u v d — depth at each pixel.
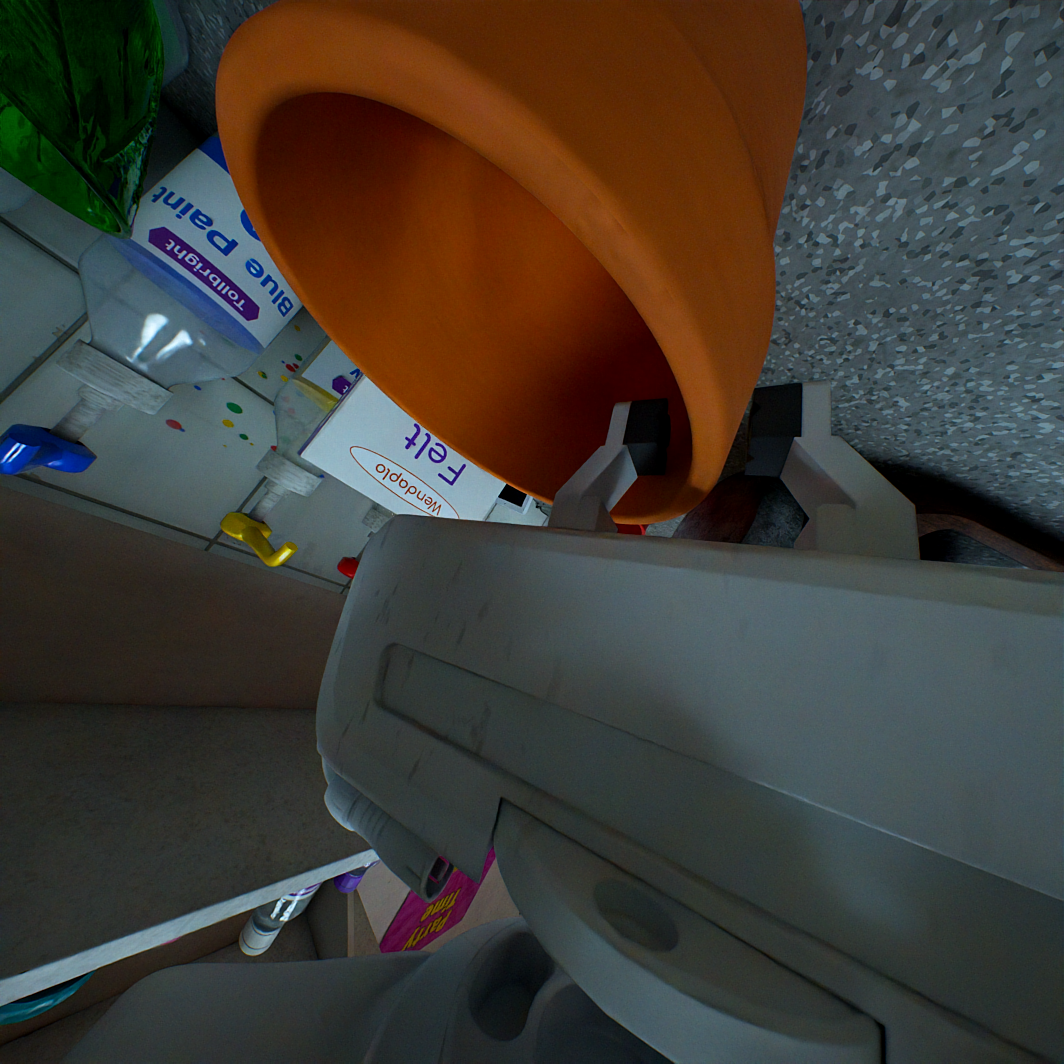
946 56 0.083
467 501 0.270
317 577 0.420
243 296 0.218
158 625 0.333
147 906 0.216
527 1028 0.058
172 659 0.349
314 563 0.412
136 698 0.338
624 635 0.065
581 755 0.063
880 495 0.062
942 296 0.120
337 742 0.085
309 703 0.474
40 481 0.253
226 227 0.203
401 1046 0.058
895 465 0.188
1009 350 0.123
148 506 0.297
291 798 0.337
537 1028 0.059
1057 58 0.077
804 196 0.117
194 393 0.296
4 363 0.228
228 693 0.396
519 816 0.059
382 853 0.082
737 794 0.051
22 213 0.217
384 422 0.221
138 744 0.303
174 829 0.261
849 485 0.065
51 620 0.283
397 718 0.081
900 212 0.109
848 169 0.107
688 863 0.051
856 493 0.064
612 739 0.061
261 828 0.296
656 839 0.054
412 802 0.071
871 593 0.051
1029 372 0.126
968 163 0.095
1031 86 0.081
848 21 0.086
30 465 0.162
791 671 0.052
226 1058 0.052
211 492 0.324
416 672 0.086
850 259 0.125
